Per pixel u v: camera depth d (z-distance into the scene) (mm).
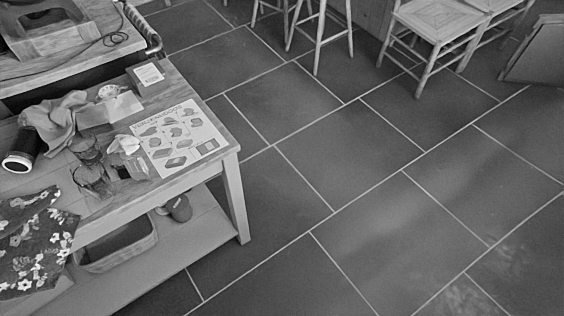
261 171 2176
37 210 1093
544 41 2328
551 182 2107
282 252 1872
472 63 2730
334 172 2165
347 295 1743
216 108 2495
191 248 1721
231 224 1791
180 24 3082
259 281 1786
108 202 1135
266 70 2724
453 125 2372
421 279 1785
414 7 2381
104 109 1316
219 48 2887
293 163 2208
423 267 1820
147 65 1411
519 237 1911
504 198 2048
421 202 2037
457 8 2357
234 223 1751
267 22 3087
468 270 1810
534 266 1824
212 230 1774
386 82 2626
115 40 1532
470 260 1839
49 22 1605
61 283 1568
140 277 1644
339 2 3100
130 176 1184
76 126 1294
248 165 2204
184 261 1684
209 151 1253
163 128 1318
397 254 1860
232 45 2908
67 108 1352
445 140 2299
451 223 1960
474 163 2191
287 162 2213
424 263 1832
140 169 1119
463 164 2188
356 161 2211
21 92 1397
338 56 2808
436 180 2123
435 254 1859
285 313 1698
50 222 1086
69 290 1618
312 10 3183
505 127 2355
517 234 1921
